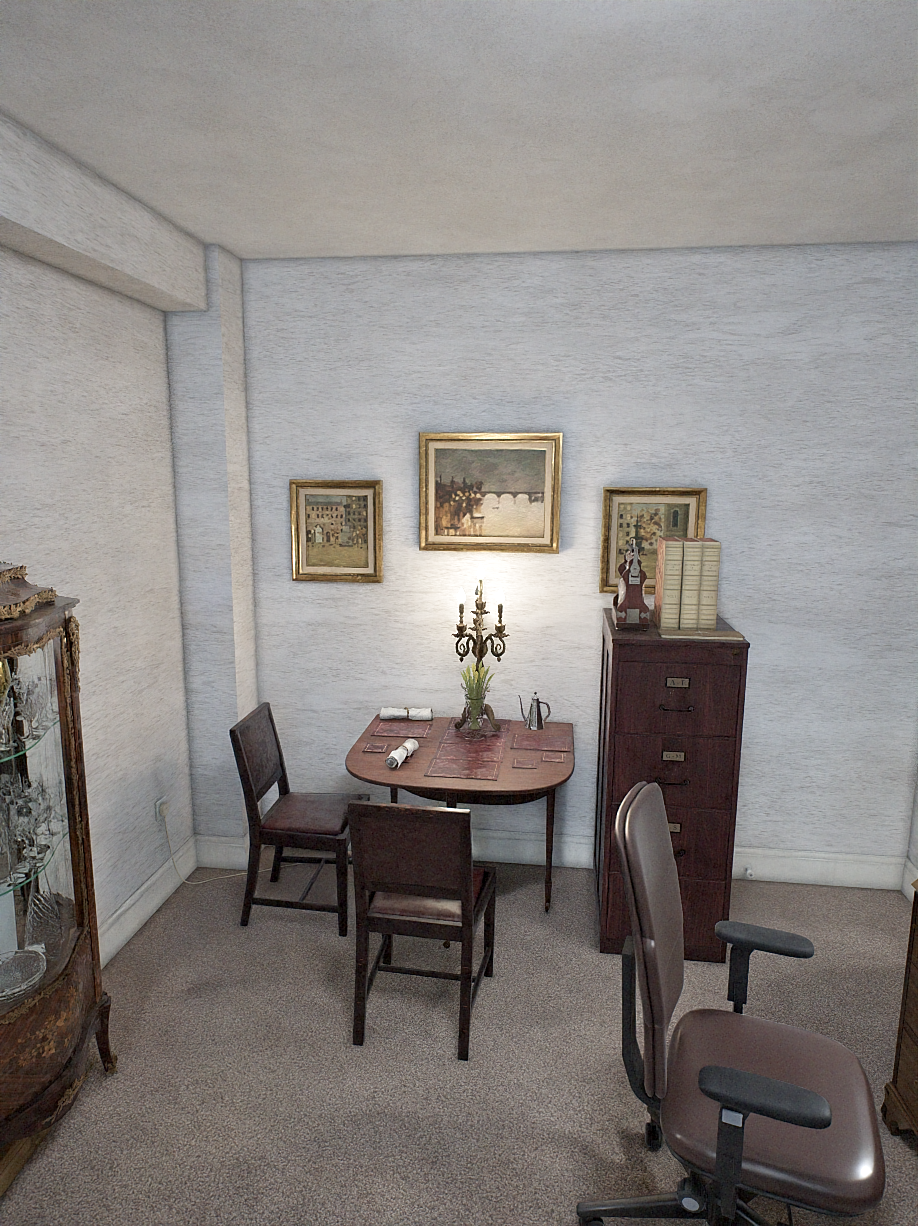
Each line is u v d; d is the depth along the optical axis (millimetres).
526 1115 2344
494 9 1620
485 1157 2199
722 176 2514
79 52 1799
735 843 3723
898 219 2919
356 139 2257
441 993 2891
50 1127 2278
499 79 1907
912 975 2203
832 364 3314
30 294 2530
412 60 1823
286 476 3700
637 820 1804
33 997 2030
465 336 3487
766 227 3026
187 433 3464
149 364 3269
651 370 3411
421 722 3663
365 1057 2572
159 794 3458
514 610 3669
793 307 3295
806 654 3532
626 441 3475
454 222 2996
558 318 3423
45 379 2615
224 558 3541
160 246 2949
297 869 3786
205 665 3642
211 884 3642
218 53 1799
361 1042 2624
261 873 3745
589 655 3660
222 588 3567
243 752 3198
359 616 3772
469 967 2557
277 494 3721
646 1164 2181
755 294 3306
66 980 2144
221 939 3214
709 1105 1762
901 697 3510
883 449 3344
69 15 1653
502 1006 2824
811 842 3675
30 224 2233
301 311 3561
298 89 1965
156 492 3356
